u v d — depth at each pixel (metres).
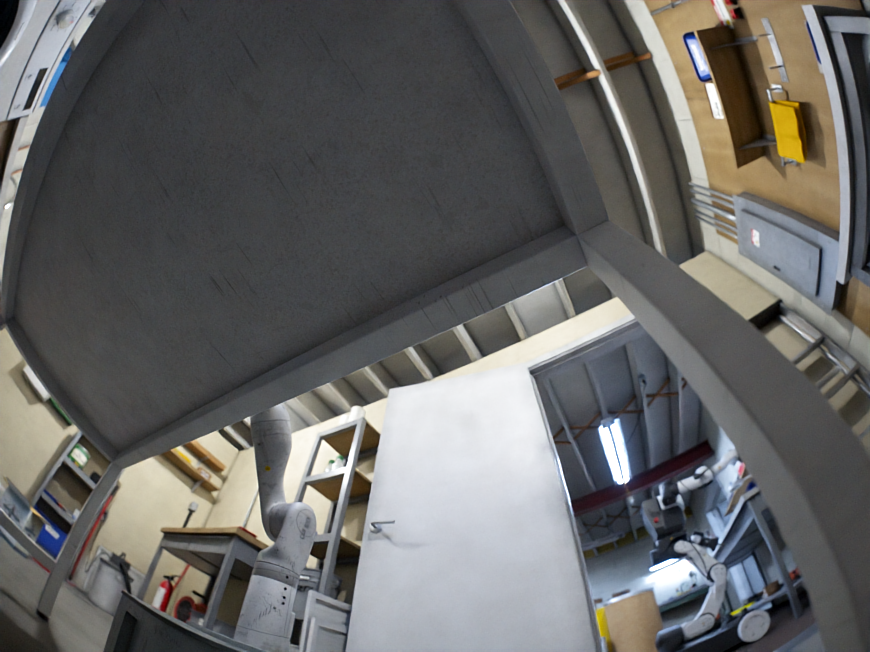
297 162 0.358
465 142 0.349
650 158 1.949
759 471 0.110
